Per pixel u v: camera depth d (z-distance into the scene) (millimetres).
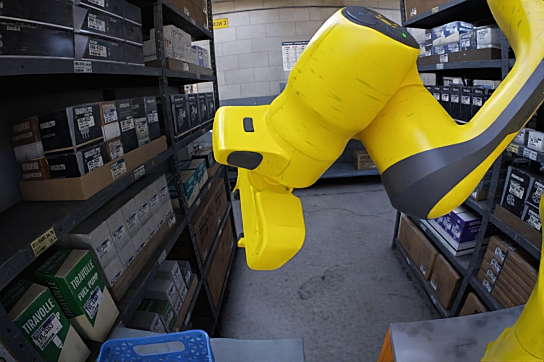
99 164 568
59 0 372
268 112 249
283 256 275
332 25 176
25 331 276
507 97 155
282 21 3168
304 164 240
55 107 662
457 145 180
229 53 3315
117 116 659
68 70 424
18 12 273
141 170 755
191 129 1284
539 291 229
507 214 774
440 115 204
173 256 1287
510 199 769
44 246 350
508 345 261
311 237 2312
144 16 1038
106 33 569
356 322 1352
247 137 237
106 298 521
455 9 1025
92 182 527
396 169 213
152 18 1095
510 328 305
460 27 951
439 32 1117
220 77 3422
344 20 169
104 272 572
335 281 1727
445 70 1489
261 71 3395
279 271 1892
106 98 958
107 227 614
